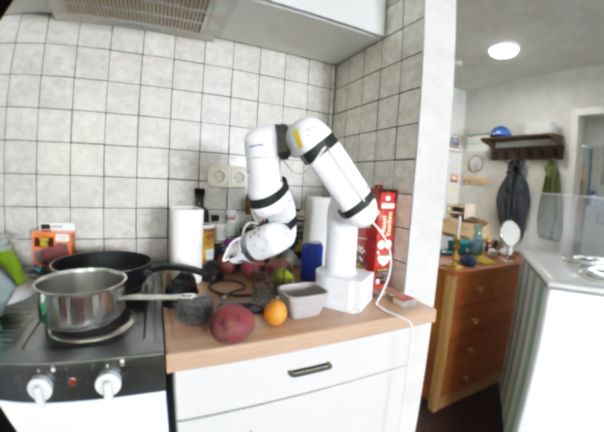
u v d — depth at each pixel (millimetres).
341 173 638
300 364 646
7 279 531
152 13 842
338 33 986
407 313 755
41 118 851
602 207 3836
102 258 846
